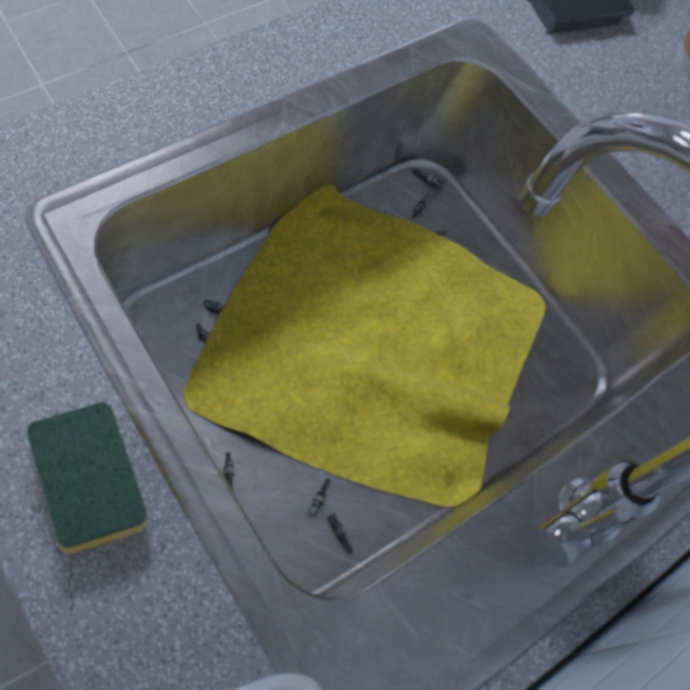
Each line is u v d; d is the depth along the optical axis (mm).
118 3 2181
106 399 691
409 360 904
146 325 910
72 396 690
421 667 578
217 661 574
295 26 961
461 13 996
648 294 841
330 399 864
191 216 884
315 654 580
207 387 871
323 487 812
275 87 906
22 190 805
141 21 2150
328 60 935
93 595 596
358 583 679
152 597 599
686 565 629
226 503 644
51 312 733
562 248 930
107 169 828
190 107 881
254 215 954
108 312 736
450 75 967
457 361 901
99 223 789
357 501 811
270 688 444
